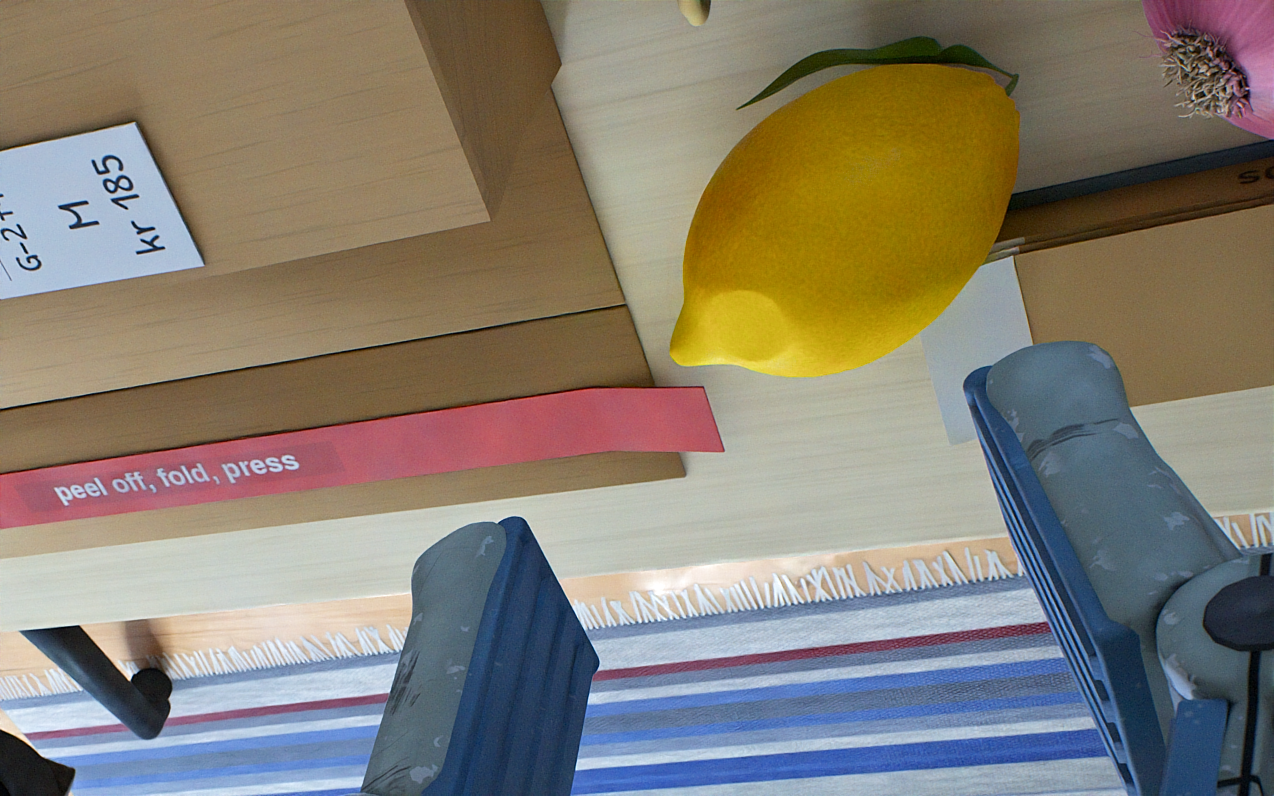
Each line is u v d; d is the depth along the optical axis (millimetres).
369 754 2099
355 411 501
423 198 362
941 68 361
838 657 1764
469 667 168
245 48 347
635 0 390
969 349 406
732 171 367
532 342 465
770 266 359
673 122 409
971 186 354
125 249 392
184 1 343
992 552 1612
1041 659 1691
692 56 396
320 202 370
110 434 535
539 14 393
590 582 1785
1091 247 382
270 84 352
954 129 352
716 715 1879
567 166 423
